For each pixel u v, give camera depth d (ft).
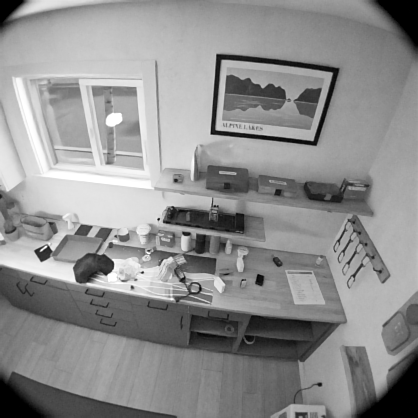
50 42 3.814
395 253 3.434
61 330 6.713
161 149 4.827
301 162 4.566
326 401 4.445
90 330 6.823
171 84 4.054
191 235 6.172
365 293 4.052
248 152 4.603
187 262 5.561
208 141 4.585
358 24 3.070
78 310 5.975
